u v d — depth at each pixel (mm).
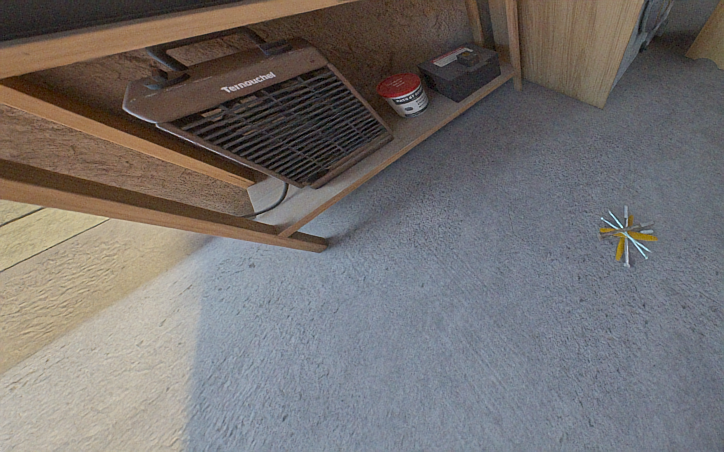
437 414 298
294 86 336
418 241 464
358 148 469
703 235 457
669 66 990
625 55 700
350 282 413
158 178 371
